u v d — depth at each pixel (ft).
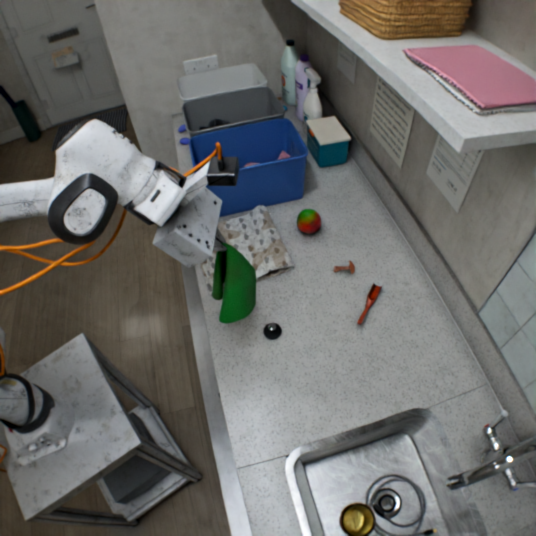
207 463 5.125
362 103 3.793
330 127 4.138
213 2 4.111
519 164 1.964
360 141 4.067
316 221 3.460
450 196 2.737
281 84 5.283
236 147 4.007
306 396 2.715
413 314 3.073
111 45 4.169
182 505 4.770
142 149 5.510
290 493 2.312
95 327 6.566
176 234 1.867
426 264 3.282
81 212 1.623
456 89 1.433
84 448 2.900
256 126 3.877
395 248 3.505
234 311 2.542
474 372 2.727
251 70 4.899
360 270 3.372
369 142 3.902
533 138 1.314
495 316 2.489
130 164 1.693
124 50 4.273
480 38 1.880
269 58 4.911
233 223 3.751
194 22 4.252
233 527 4.567
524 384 2.277
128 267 7.369
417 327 2.999
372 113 3.608
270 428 2.586
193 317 6.599
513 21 1.636
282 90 5.135
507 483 2.082
